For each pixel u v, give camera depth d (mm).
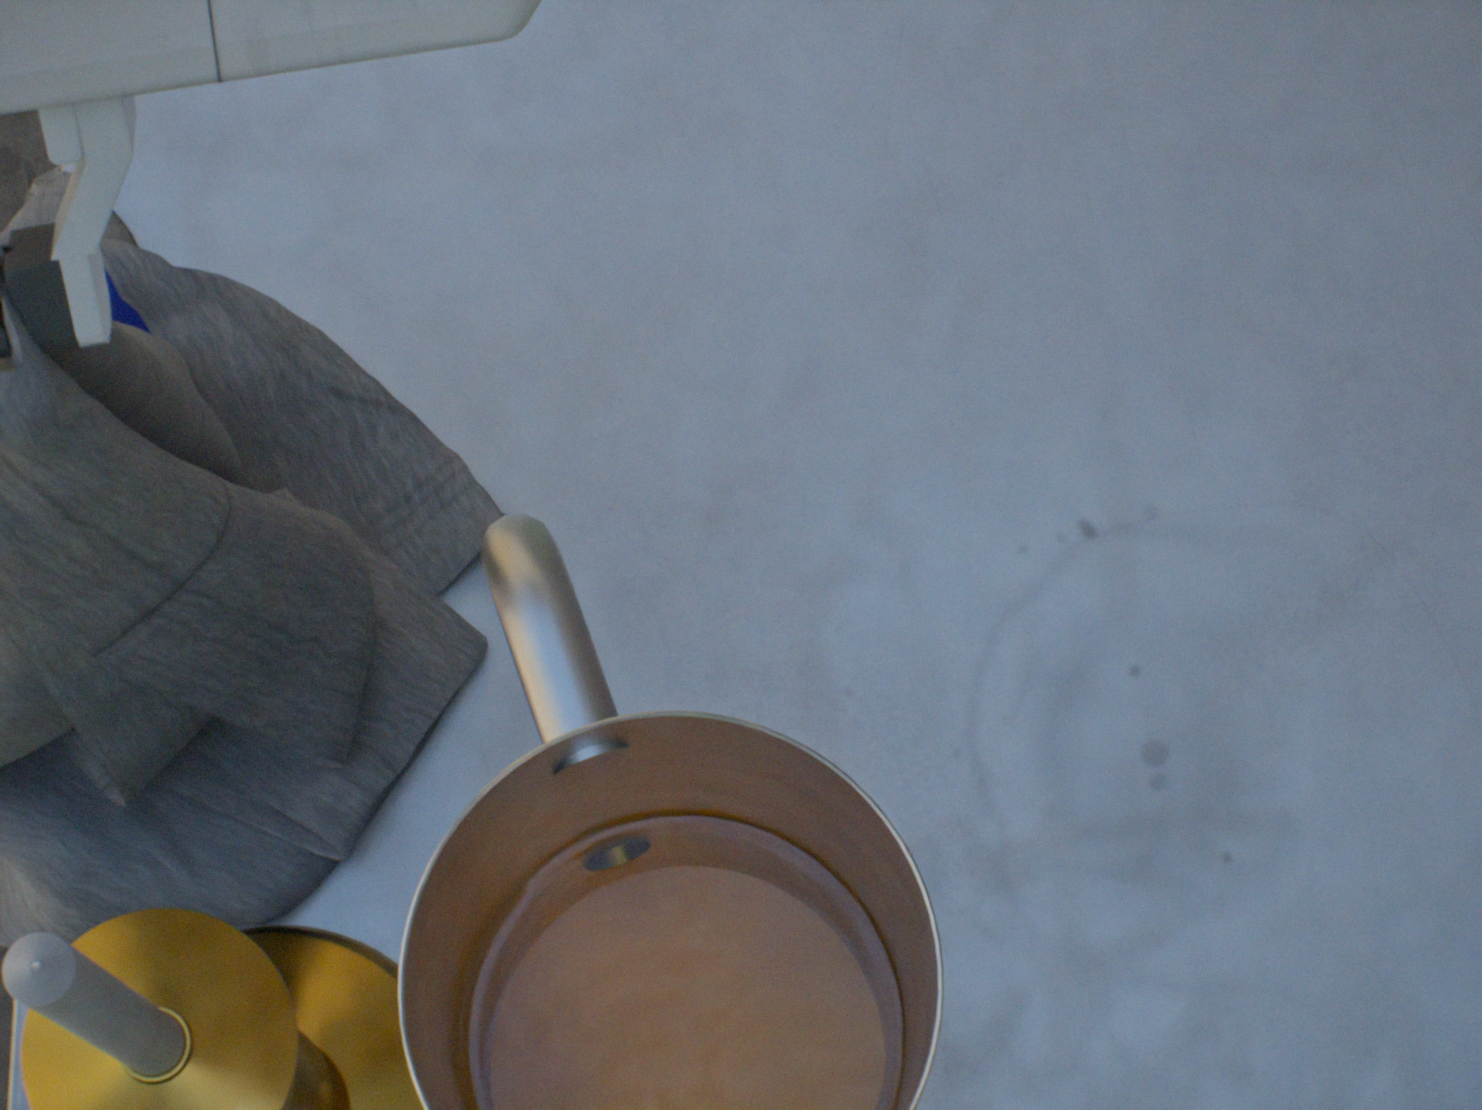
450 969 692
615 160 854
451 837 639
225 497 694
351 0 572
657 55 861
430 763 816
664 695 821
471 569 828
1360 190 855
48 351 604
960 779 817
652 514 832
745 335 843
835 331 844
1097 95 860
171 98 856
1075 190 854
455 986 703
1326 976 806
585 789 687
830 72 860
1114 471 836
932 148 856
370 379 827
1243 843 814
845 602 827
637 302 845
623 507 832
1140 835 814
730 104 858
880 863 672
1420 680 824
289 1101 685
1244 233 851
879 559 830
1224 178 855
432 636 814
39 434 610
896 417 838
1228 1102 799
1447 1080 801
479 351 841
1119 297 847
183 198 850
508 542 672
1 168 1781
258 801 802
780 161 854
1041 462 836
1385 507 835
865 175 854
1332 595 829
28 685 731
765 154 855
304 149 853
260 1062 640
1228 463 837
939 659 824
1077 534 832
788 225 850
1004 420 839
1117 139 857
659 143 855
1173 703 822
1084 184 854
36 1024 642
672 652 823
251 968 644
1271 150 857
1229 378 842
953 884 811
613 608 826
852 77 860
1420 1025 804
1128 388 841
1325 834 815
